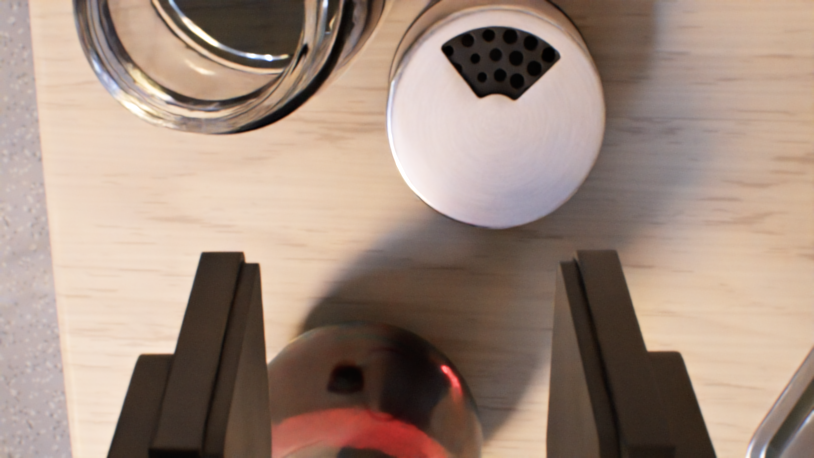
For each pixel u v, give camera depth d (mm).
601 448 120
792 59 278
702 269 296
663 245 295
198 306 138
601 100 258
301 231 296
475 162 263
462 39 279
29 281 1120
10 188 1089
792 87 280
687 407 135
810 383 198
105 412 315
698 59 279
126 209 295
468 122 260
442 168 264
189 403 122
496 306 301
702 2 274
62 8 279
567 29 254
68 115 288
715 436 312
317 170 291
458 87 258
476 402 311
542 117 260
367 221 295
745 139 285
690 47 278
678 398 137
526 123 260
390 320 303
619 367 128
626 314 137
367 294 301
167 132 288
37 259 1112
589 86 257
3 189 1089
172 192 293
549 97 258
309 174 291
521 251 296
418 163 264
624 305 138
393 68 266
